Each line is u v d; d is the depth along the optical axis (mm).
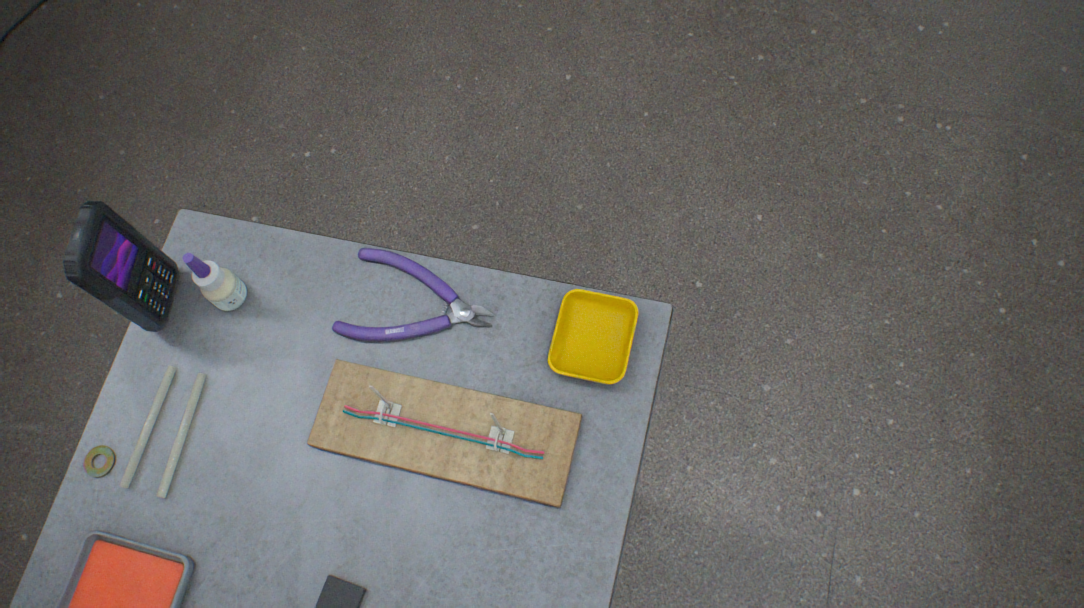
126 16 1830
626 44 1672
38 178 1700
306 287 724
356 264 727
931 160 1518
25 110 1766
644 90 1630
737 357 1424
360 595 623
